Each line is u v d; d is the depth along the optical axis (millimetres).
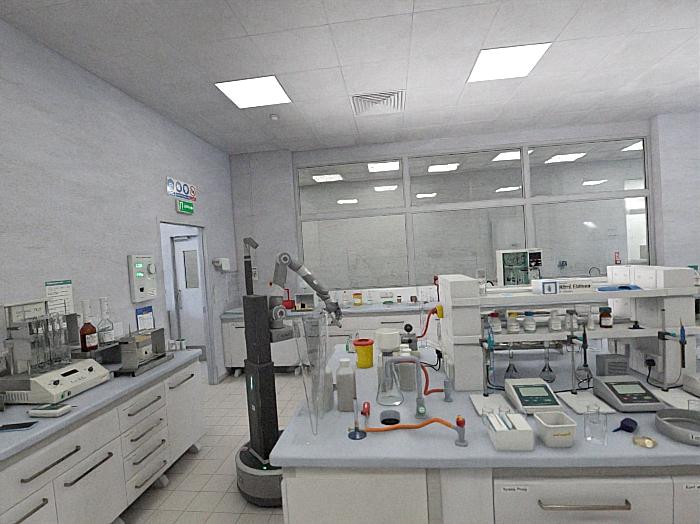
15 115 2311
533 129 5174
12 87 2297
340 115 4281
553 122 4959
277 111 4046
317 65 3119
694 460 1147
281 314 2534
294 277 5511
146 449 2355
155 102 3608
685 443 1206
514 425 1281
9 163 2260
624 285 1807
